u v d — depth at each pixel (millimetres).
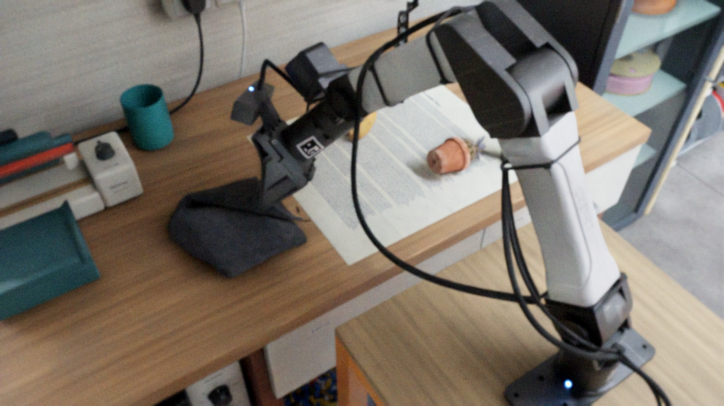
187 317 826
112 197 951
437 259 970
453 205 983
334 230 941
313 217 960
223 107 1157
